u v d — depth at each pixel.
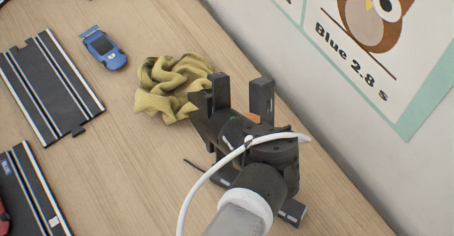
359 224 0.646
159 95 0.702
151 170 0.679
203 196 0.660
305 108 0.740
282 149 0.457
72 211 0.643
